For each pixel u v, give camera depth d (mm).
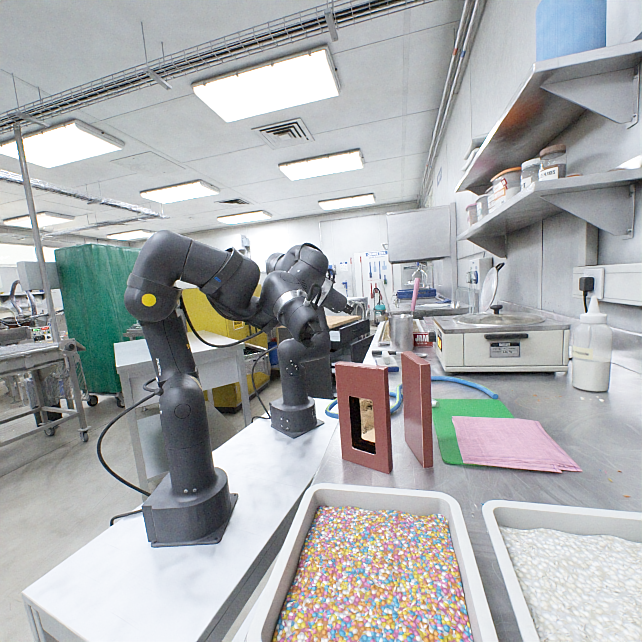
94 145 3302
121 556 523
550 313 1183
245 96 2692
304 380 934
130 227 7626
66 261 3135
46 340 3872
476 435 513
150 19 1941
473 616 221
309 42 2249
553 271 1180
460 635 219
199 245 532
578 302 1021
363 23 2115
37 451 2469
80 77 2391
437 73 2713
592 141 903
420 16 2091
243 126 3352
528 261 1406
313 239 8056
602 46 722
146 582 471
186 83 2580
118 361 1666
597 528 289
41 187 3870
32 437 2744
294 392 917
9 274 6515
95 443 2537
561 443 482
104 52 2169
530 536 294
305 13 1999
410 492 343
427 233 3144
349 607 245
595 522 289
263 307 619
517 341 784
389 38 2269
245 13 1961
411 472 443
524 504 310
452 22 2157
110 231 7869
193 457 546
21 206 5311
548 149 842
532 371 788
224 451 847
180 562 503
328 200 6603
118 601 443
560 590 242
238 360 1940
